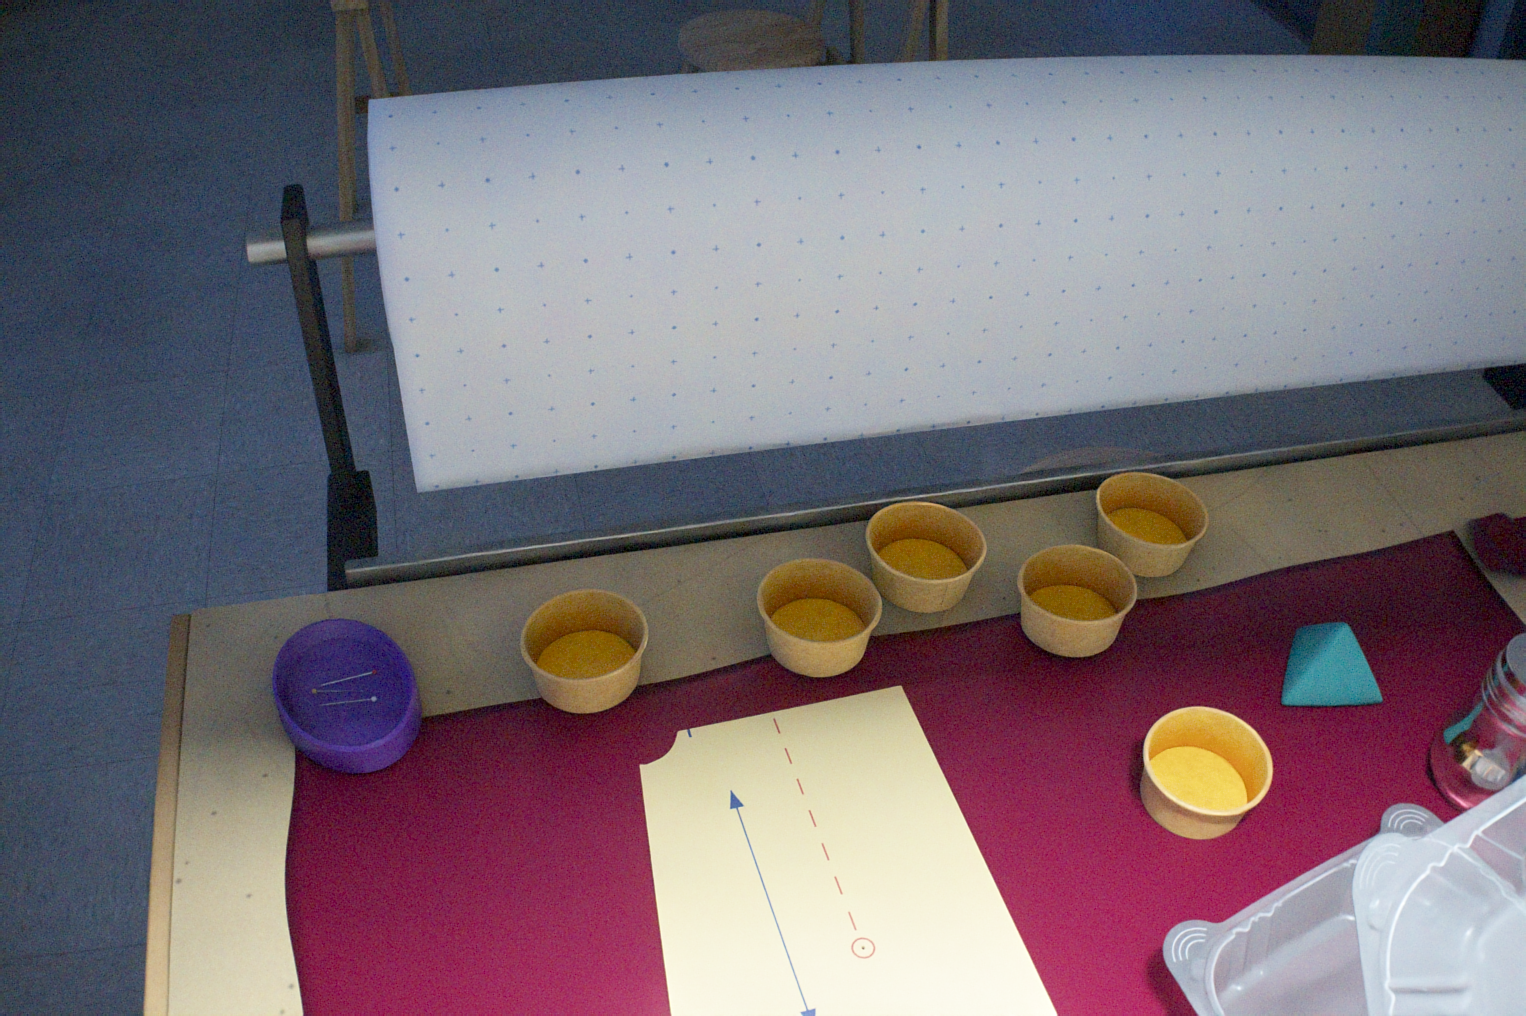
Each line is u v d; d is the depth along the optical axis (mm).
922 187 796
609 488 2275
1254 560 903
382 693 759
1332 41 3418
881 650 826
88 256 2754
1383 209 880
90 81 3417
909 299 834
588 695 762
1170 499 913
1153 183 830
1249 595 876
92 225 2850
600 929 674
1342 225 880
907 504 876
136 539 2124
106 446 2292
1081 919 691
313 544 2139
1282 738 787
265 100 3329
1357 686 799
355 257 2778
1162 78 842
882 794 744
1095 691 809
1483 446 1015
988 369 889
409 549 2142
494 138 744
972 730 783
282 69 3474
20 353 2487
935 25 2374
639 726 770
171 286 2675
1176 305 891
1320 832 736
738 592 858
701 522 886
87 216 2879
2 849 1670
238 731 752
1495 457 1006
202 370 2467
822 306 822
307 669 769
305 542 2141
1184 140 830
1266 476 971
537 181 744
